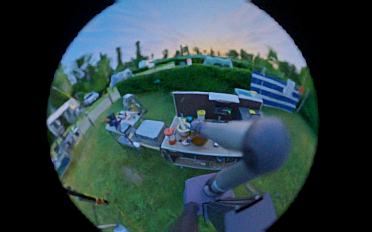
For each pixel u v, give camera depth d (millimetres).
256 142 84
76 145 1748
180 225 56
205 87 3054
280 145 54
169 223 598
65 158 812
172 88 3493
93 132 2333
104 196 732
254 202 124
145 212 717
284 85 1408
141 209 749
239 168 122
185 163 1123
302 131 984
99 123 2759
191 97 942
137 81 3549
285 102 1736
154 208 795
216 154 715
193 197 365
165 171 1323
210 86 2985
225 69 2448
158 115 2541
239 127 148
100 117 3209
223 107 885
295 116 1580
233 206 115
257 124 96
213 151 744
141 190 1028
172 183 1146
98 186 872
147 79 3417
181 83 3217
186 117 1145
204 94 880
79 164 1132
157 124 1242
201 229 491
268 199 76
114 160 1460
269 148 64
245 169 105
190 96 937
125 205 737
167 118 2388
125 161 1457
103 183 962
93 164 1272
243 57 33840
